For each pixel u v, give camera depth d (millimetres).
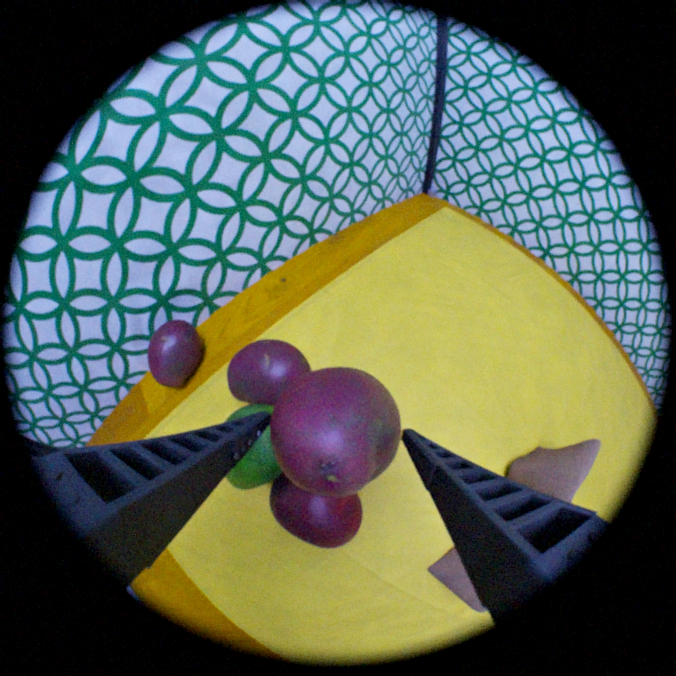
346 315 284
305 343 265
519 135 200
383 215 419
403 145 327
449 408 212
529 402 199
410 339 260
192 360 228
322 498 125
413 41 112
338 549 140
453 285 305
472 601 55
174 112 88
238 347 268
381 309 286
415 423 208
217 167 170
